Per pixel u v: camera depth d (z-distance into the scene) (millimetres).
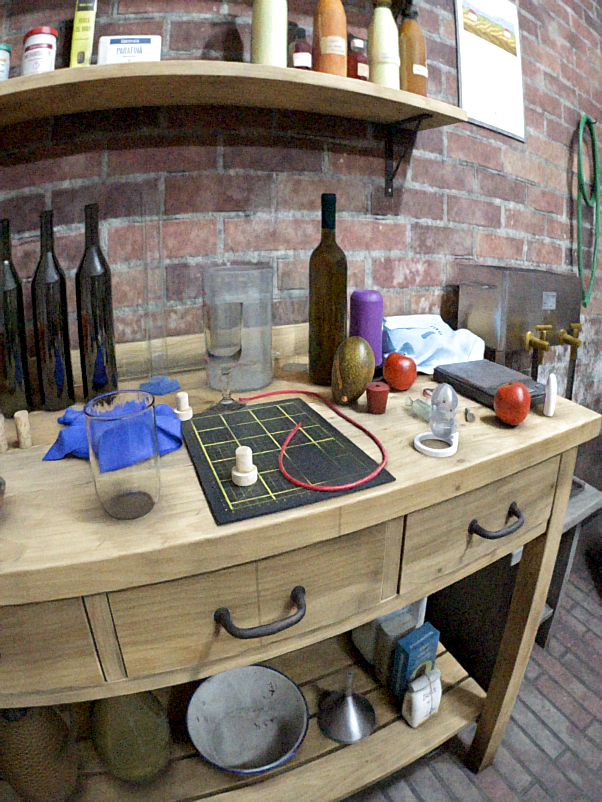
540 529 772
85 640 433
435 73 1085
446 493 567
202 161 901
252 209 975
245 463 516
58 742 692
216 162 916
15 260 769
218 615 495
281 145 967
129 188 847
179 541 425
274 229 1006
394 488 526
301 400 784
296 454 596
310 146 996
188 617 484
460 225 1230
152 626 466
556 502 764
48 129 737
